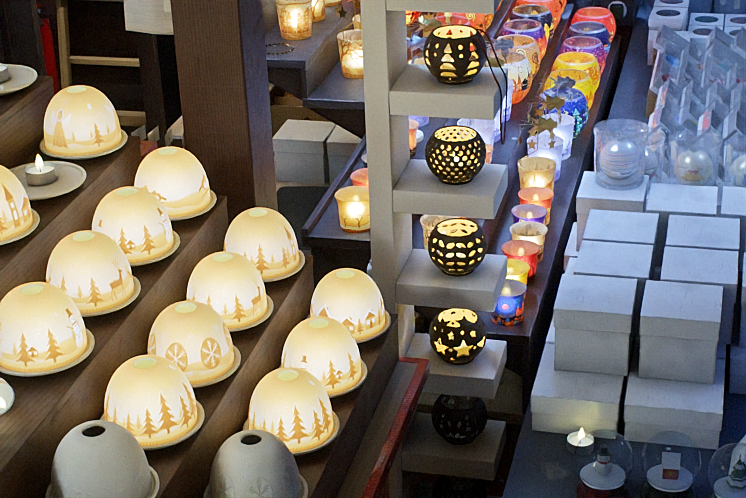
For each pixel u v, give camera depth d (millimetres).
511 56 2849
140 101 5453
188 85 1988
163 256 1752
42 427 1455
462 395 2192
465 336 2169
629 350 2102
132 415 1517
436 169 2054
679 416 2010
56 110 1841
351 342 1769
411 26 3019
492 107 1969
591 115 3127
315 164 3205
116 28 5339
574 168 2868
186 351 1624
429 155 2056
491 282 2121
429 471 2272
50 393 1501
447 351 2180
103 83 5461
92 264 1620
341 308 1860
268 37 2748
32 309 1507
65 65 5316
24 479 1427
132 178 1925
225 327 1662
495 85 1999
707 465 1989
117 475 1407
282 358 1783
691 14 3699
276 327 1817
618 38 3597
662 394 2042
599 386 2069
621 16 3738
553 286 2554
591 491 1910
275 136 3210
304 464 1646
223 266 1745
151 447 1521
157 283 1726
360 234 2289
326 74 2759
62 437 1504
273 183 2122
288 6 2688
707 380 2060
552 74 3119
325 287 1875
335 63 2816
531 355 2314
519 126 2884
